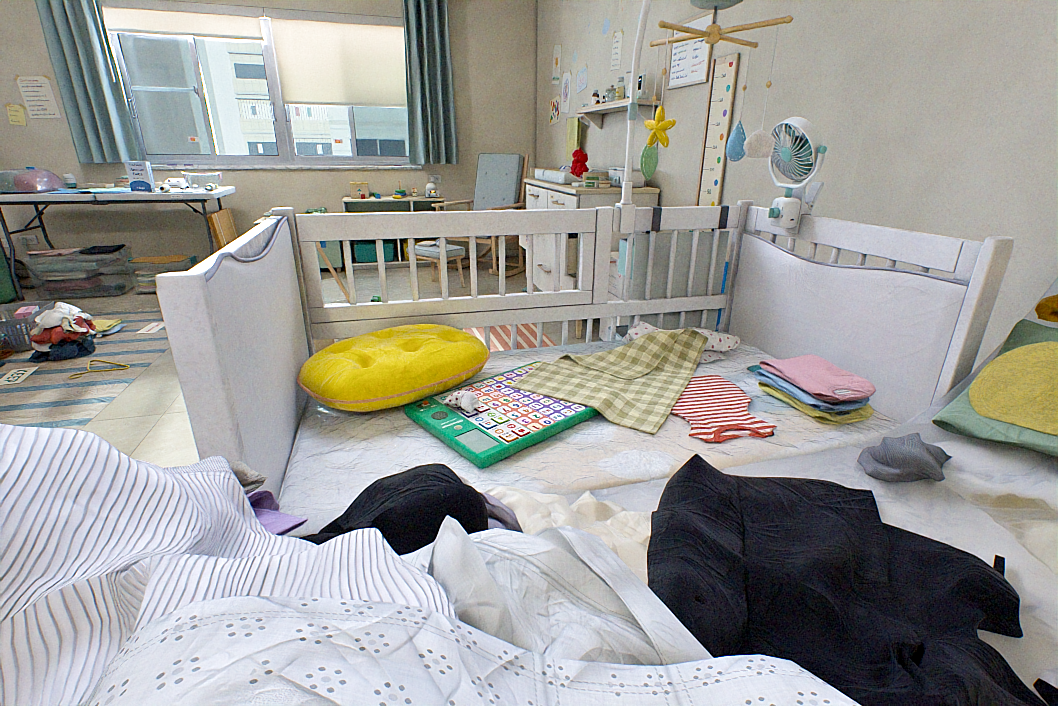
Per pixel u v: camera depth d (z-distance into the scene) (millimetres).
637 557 598
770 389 1160
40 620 262
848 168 1780
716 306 1571
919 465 791
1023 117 1286
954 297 945
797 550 632
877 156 1672
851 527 680
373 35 4590
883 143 1648
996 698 421
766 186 2166
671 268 1488
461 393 1026
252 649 199
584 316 1461
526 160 4690
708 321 1612
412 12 4443
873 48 1653
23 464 306
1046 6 1224
